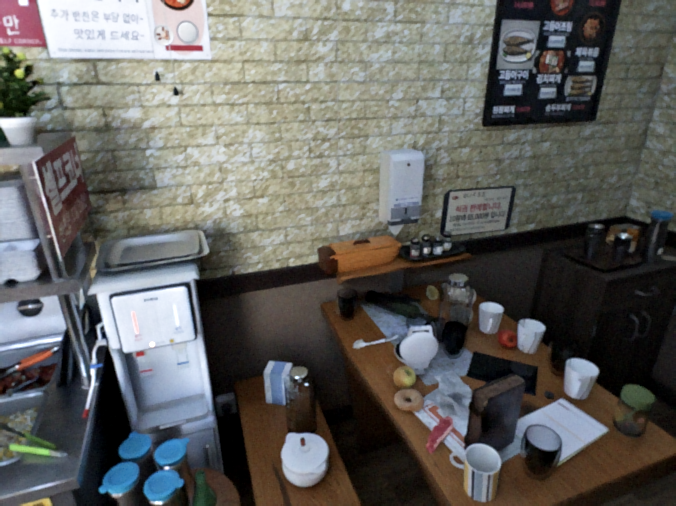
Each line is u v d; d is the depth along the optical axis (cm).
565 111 196.4
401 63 163.1
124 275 122.3
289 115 155.3
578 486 102.7
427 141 178.6
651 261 205.5
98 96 133.1
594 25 185.1
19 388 121.6
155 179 148.1
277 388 168.4
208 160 151.2
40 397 123.4
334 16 148.5
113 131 138.1
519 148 196.3
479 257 211.9
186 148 147.4
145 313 122.1
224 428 195.7
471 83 176.0
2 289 107.6
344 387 212.0
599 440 115.4
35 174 102.4
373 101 164.7
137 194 147.2
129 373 138.3
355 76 158.4
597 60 192.3
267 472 142.5
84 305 140.8
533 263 226.6
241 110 149.0
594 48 189.4
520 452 111.9
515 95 184.0
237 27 139.5
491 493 97.8
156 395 144.5
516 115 187.9
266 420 163.8
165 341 127.3
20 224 114.5
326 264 162.2
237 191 158.7
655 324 215.7
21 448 103.0
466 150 186.8
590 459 109.8
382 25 155.2
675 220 213.6
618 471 106.5
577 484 103.2
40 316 145.2
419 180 170.6
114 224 148.1
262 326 183.2
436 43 165.4
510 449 112.3
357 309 179.8
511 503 98.7
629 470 106.7
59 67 127.1
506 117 186.5
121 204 146.8
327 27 148.9
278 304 182.0
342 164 169.2
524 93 185.2
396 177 166.5
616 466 107.8
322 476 136.0
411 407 124.2
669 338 224.2
